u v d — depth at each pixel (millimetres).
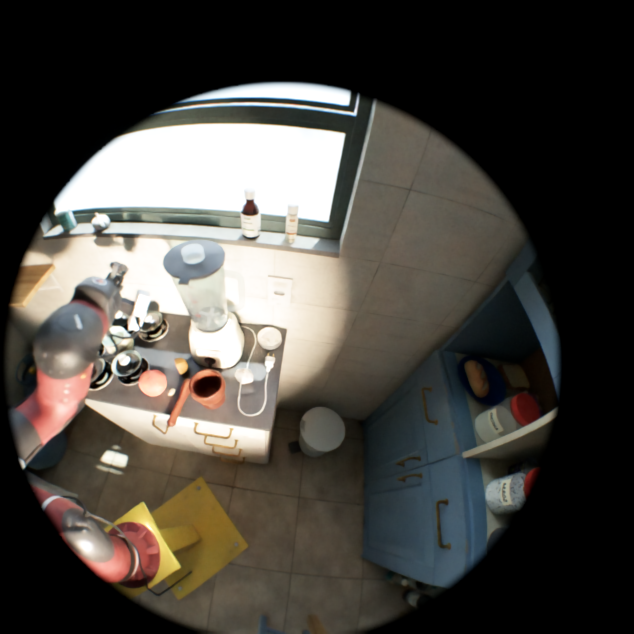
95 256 757
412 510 843
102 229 662
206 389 763
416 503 828
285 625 1049
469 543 541
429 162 433
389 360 1047
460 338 790
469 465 644
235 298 857
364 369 1134
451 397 769
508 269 546
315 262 693
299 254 678
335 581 1179
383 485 1123
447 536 624
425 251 609
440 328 838
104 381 783
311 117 436
